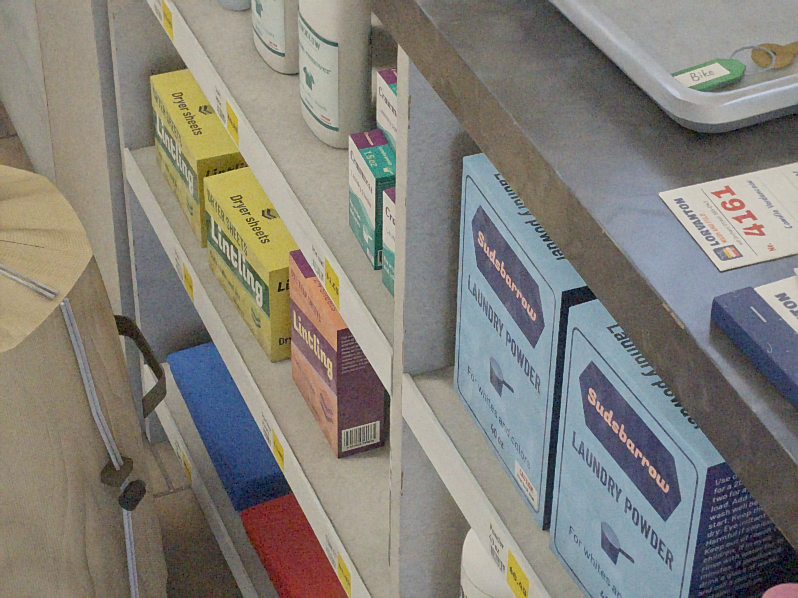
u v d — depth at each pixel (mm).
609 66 1112
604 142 1052
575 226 1024
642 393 1101
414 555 1533
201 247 2024
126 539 1936
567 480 1227
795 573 1198
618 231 991
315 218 1561
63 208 1878
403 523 1506
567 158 1040
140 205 2211
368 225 1499
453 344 1413
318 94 1615
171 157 2063
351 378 1730
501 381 1304
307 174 1608
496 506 1312
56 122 2441
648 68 1051
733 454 915
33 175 1920
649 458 1114
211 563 2277
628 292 982
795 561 1194
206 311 1959
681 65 1106
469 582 1442
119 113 2137
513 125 1070
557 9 1160
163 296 2301
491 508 1304
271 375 1871
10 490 1782
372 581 1666
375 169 1465
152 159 2148
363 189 1492
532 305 1220
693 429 1077
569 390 1189
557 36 1136
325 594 2010
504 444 1326
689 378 940
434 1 1165
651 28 1136
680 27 1138
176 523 2327
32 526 1815
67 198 2497
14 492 1785
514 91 1090
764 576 1138
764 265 970
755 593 1144
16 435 1759
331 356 1722
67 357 1791
